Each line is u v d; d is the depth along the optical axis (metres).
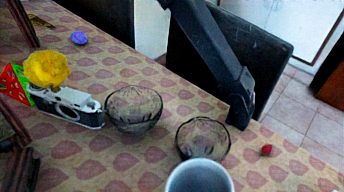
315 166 0.549
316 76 2.203
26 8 0.763
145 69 0.675
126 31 0.792
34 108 0.519
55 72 0.449
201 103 0.622
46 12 0.771
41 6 0.787
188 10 0.415
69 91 0.476
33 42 0.639
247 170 0.505
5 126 0.415
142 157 0.480
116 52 0.703
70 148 0.469
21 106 0.517
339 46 2.219
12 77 0.518
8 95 0.527
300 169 0.534
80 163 0.451
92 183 0.430
